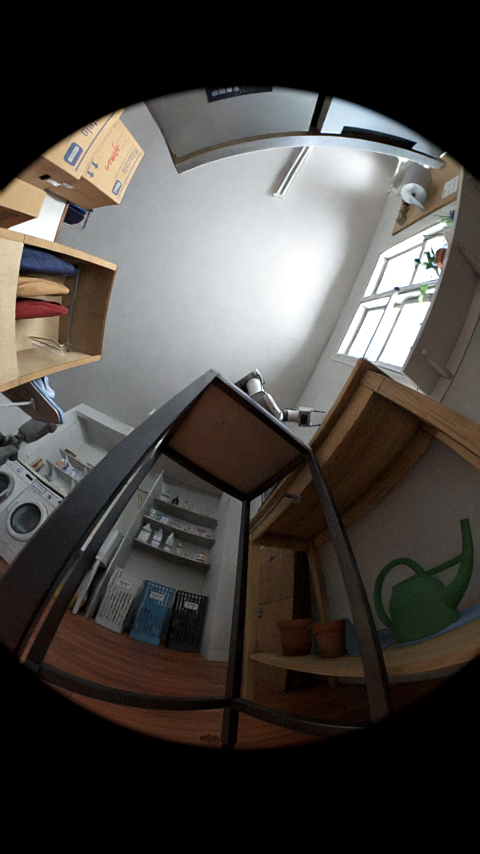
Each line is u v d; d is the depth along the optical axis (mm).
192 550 1958
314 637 266
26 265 214
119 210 1028
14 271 177
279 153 689
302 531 816
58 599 103
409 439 530
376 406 482
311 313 1663
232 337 1841
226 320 1758
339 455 573
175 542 1961
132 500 2194
